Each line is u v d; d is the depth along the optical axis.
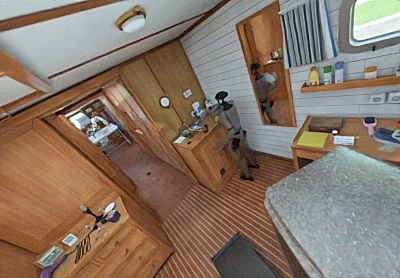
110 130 5.462
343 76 1.084
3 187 1.138
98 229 1.318
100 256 1.211
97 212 1.529
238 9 1.260
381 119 1.077
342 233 0.557
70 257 1.234
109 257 1.253
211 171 1.950
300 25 0.976
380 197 0.589
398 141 0.870
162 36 1.393
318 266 0.519
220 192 2.098
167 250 1.631
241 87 1.757
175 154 2.121
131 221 1.333
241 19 1.293
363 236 0.527
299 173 0.815
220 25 1.451
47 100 1.214
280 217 0.690
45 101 1.207
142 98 1.738
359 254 0.499
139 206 1.838
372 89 1.026
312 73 1.142
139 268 1.442
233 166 2.236
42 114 1.245
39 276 1.208
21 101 0.877
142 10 0.626
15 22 0.343
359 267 0.478
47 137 1.252
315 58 1.104
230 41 1.487
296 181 0.788
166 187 2.714
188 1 0.858
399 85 0.933
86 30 0.559
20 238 1.227
